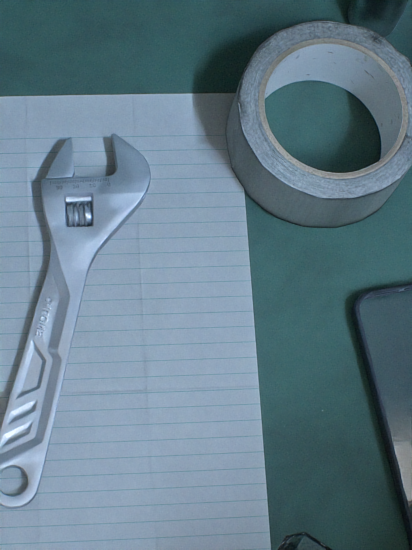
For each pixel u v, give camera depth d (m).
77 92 0.792
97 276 0.761
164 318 0.759
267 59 0.757
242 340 0.760
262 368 0.758
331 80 0.807
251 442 0.745
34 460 0.719
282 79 0.794
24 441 0.723
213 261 0.771
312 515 0.738
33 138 0.780
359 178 0.743
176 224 0.775
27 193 0.770
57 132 0.783
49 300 0.745
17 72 0.791
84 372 0.745
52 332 0.740
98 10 0.809
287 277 0.775
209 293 0.766
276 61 0.757
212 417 0.746
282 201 0.759
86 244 0.753
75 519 0.722
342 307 0.773
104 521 0.723
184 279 0.767
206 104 0.798
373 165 0.746
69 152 0.767
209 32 0.813
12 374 0.740
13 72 0.791
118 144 0.771
